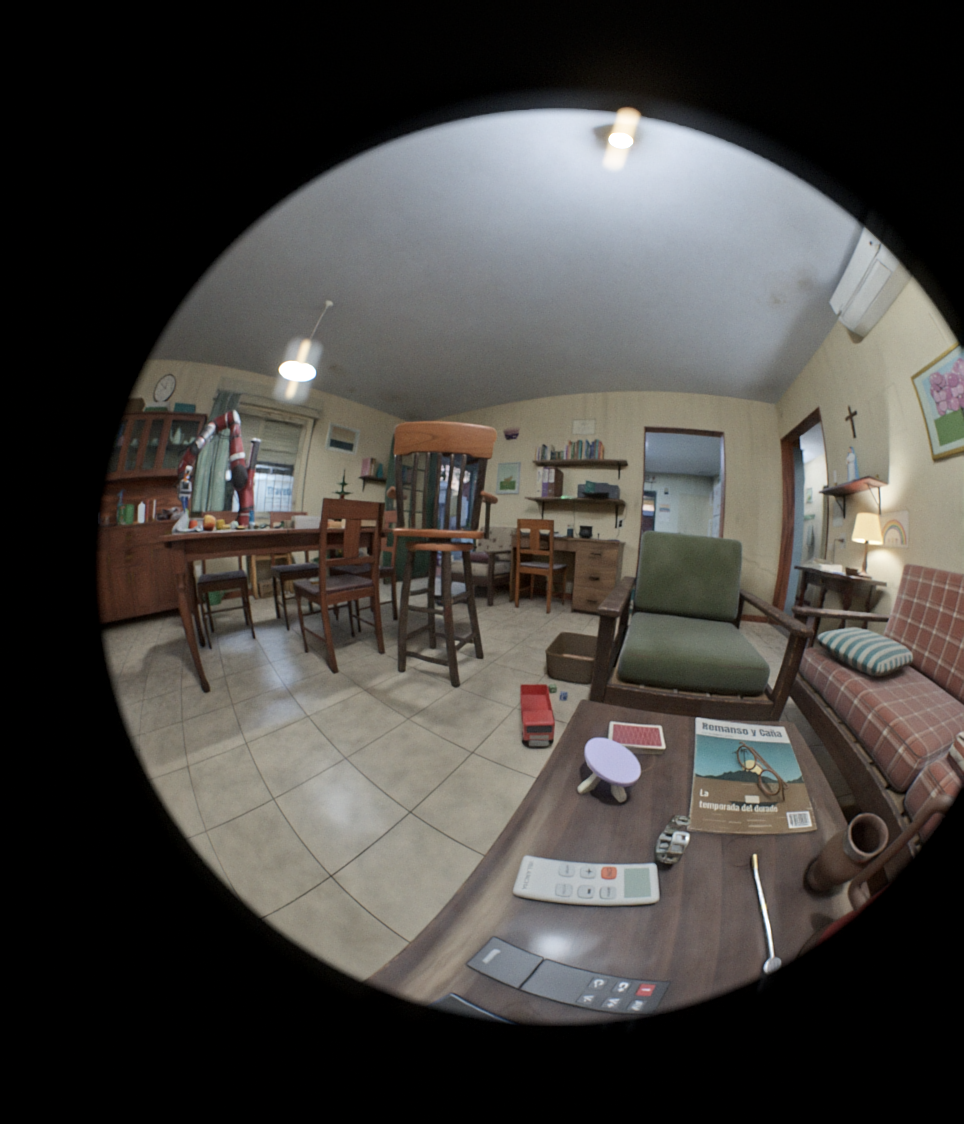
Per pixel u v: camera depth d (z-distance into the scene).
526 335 1.854
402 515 1.120
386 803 0.482
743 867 0.127
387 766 0.626
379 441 3.313
